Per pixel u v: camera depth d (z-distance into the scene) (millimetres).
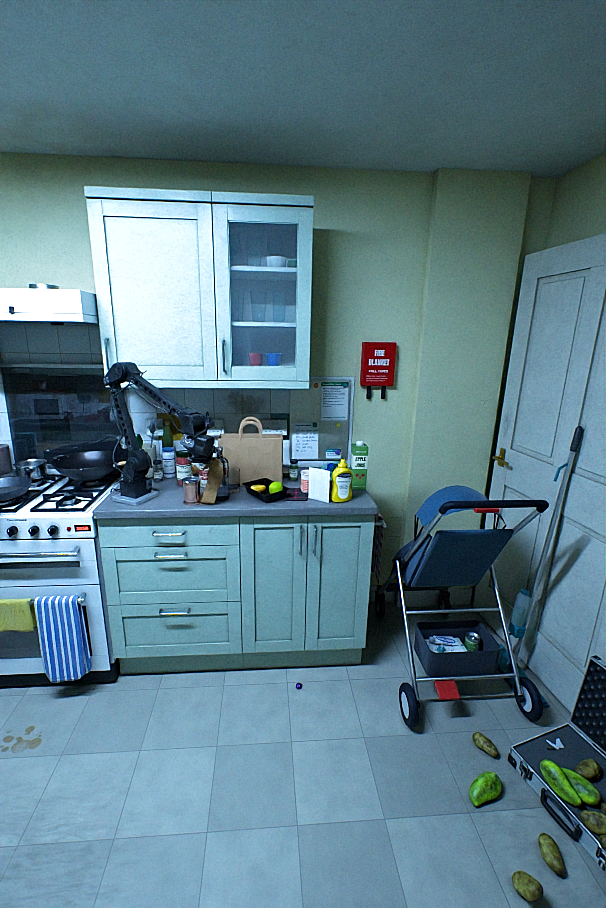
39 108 1490
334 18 1053
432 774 1580
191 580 1852
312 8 1022
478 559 1877
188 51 1182
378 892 1238
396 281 2118
